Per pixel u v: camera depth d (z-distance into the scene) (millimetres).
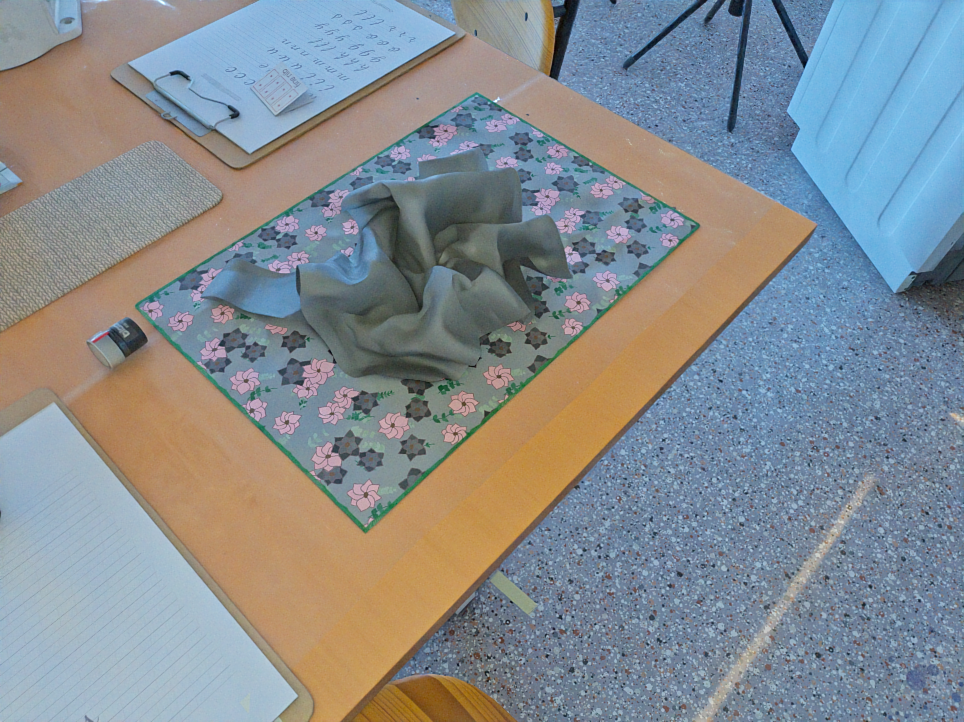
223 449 542
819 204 1801
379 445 544
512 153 740
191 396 569
